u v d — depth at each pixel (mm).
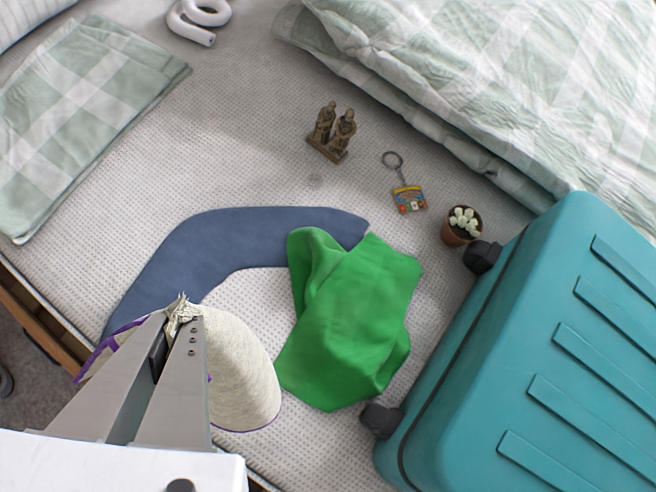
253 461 564
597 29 808
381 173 718
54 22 725
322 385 589
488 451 391
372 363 582
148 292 593
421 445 423
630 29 839
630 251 497
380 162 724
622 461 404
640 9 870
